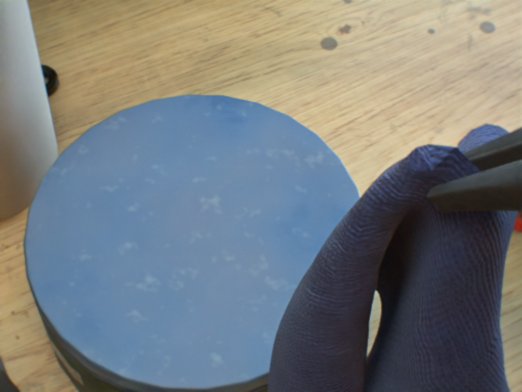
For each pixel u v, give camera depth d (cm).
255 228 63.9
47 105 71.6
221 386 58.9
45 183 65.5
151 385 59.0
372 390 46.1
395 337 41.9
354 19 81.9
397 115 77.4
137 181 65.6
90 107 77.8
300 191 65.2
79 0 82.9
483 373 39.9
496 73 79.3
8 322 69.3
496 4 82.6
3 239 72.3
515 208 32.8
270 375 49.1
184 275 62.4
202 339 60.3
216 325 60.8
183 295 61.7
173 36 81.1
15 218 73.2
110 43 80.8
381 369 44.1
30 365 67.8
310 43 80.7
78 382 64.9
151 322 60.9
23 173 70.7
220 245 63.3
